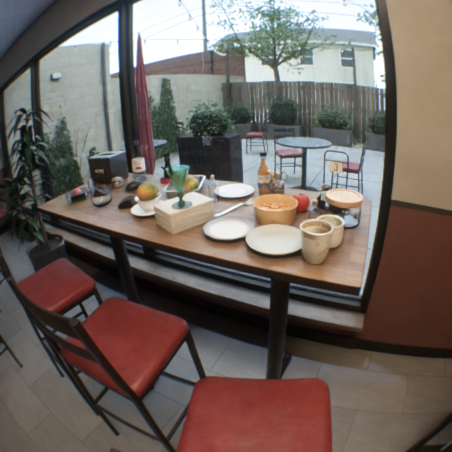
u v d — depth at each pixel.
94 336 0.861
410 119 1.006
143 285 2.340
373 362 1.465
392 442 0.883
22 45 2.089
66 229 2.759
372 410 1.138
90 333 0.874
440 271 1.168
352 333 1.578
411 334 1.374
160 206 0.954
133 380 0.713
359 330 1.406
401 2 0.755
